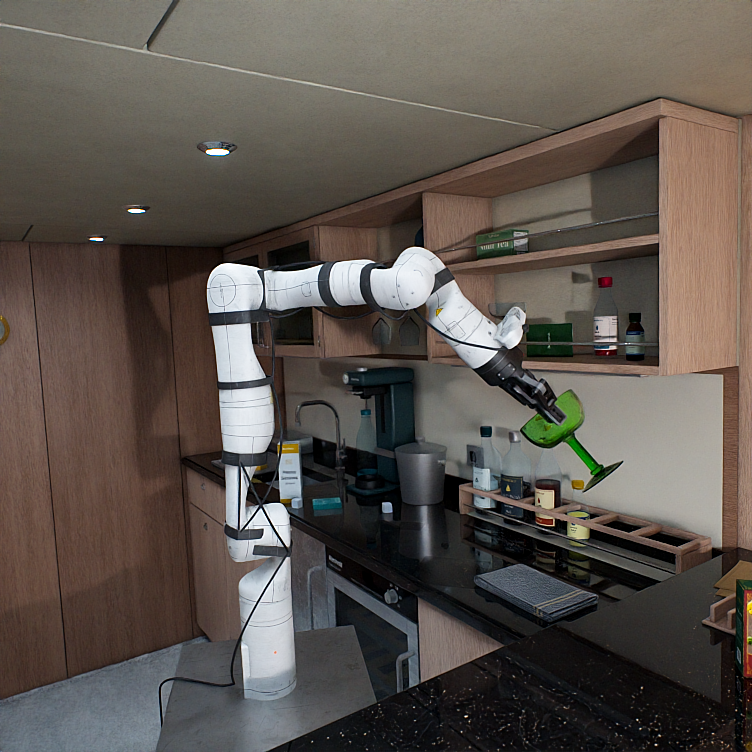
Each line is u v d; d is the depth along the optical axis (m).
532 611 1.281
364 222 2.266
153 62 0.919
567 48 0.931
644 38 0.908
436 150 1.466
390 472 2.277
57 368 2.697
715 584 1.197
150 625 2.970
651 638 1.013
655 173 1.462
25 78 0.956
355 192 1.903
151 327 2.903
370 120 1.226
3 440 2.600
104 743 2.343
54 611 2.739
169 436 2.974
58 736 2.395
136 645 2.939
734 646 0.979
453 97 1.118
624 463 1.601
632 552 1.579
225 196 1.882
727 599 1.063
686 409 1.451
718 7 0.823
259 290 1.053
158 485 2.958
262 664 1.079
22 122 1.153
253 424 1.048
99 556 2.829
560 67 1.002
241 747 0.966
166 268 2.927
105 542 2.840
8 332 2.587
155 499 2.953
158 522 2.966
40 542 2.695
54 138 1.255
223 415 1.058
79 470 2.765
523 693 0.880
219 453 3.046
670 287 1.197
